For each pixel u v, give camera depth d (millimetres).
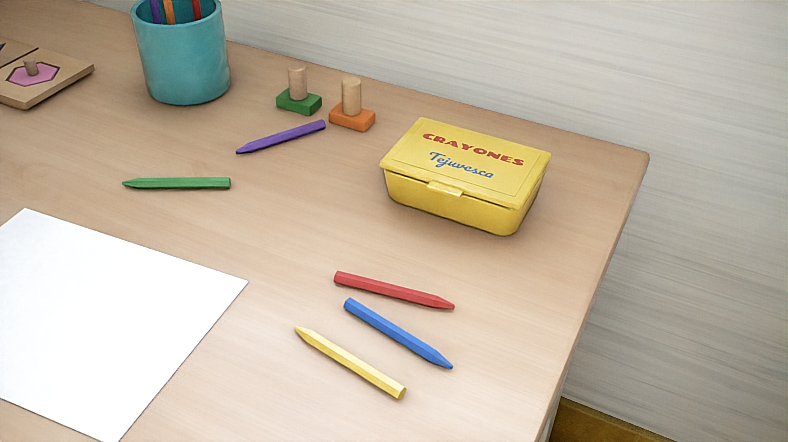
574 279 547
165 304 517
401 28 766
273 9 828
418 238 579
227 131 692
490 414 453
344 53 818
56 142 672
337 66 833
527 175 576
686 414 893
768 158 667
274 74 779
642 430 937
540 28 696
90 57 800
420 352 482
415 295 519
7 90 720
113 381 464
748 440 872
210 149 668
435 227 590
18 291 524
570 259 564
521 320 514
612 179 645
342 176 641
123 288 528
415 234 583
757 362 801
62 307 512
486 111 730
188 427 441
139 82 760
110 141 675
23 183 623
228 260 555
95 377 467
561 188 634
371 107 731
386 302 524
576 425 979
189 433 438
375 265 554
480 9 713
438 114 723
